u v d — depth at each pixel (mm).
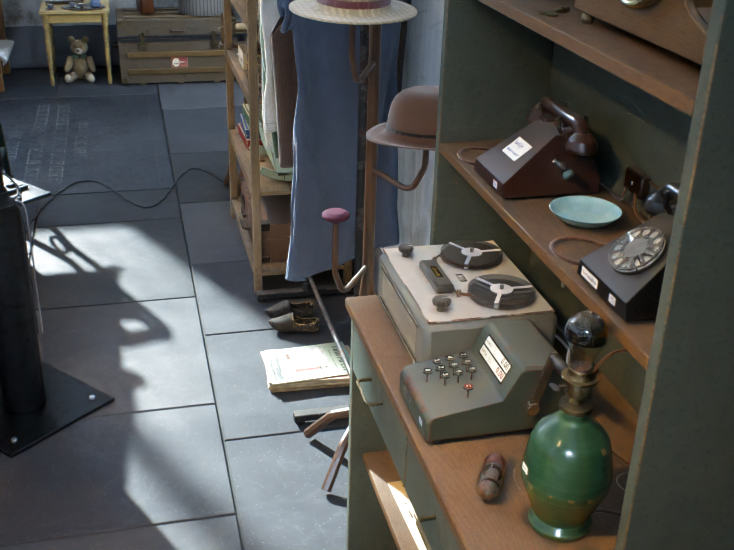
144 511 2691
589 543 1410
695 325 1178
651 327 1284
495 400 1611
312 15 2074
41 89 6511
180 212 4664
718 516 1336
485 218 2069
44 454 2911
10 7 6790
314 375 3278
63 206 4668
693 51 1149
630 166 1652
